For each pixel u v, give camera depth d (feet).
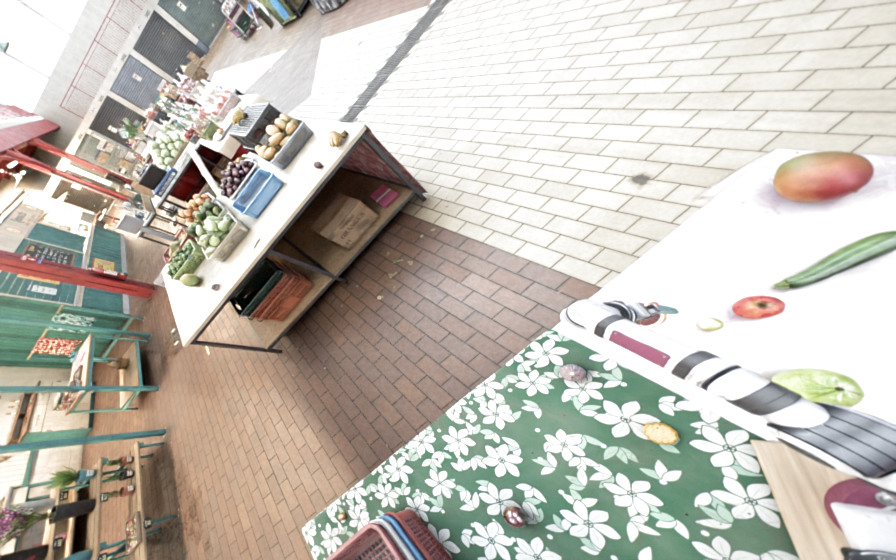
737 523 1.855
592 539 2.204
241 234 7.318
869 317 1.826
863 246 1.828
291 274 7.928
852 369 1.800
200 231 7.074
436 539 2.800
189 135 13.872
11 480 14.673
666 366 1.280
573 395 2.559
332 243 8.675
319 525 3.602
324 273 7.904
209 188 16.699
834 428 0.918
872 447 0.866
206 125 12.110
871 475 0.872
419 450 3.187
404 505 3.085
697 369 1.165
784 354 1.970
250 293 8.832
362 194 8.608
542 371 2.756
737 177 2.756
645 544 2.046
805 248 2.069
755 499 1.845
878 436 0.866
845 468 0.895
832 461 0.907
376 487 3.335
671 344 1.270
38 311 18.415
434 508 2.907
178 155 15.433
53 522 9.071
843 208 2.029
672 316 2.358
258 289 8.874
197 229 7.084
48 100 54.961
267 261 7.858
